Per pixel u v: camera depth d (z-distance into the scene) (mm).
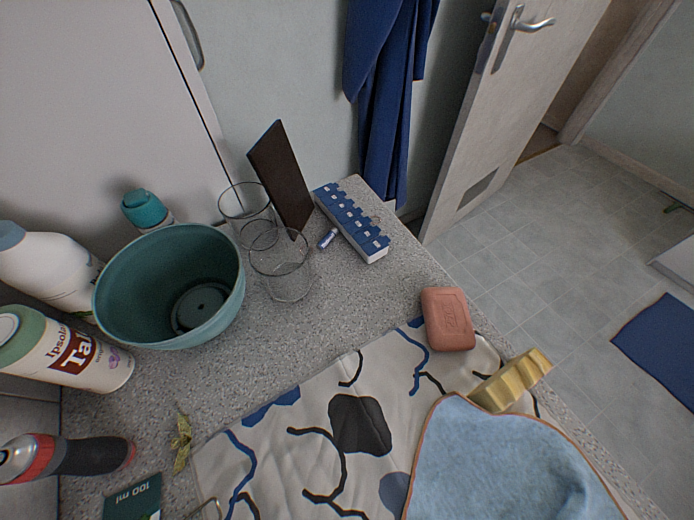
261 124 803
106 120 336
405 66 715
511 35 754
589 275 1442
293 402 345
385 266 461
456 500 290
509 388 293
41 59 277
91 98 315
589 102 1862
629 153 1886
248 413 338
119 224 435
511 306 1343
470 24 915
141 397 349
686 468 986
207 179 455
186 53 330
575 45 1106
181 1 514
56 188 360
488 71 806
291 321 406
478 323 404
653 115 1715
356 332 397
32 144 318
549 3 787
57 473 237
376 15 623
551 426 321
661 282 1418
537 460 309
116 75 312
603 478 302
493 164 1396
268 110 784
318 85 805
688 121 1603
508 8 682
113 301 333
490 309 1334
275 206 427
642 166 1849
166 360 375
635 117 1788
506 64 848
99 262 370
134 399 348
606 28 1739
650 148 1786
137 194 343
